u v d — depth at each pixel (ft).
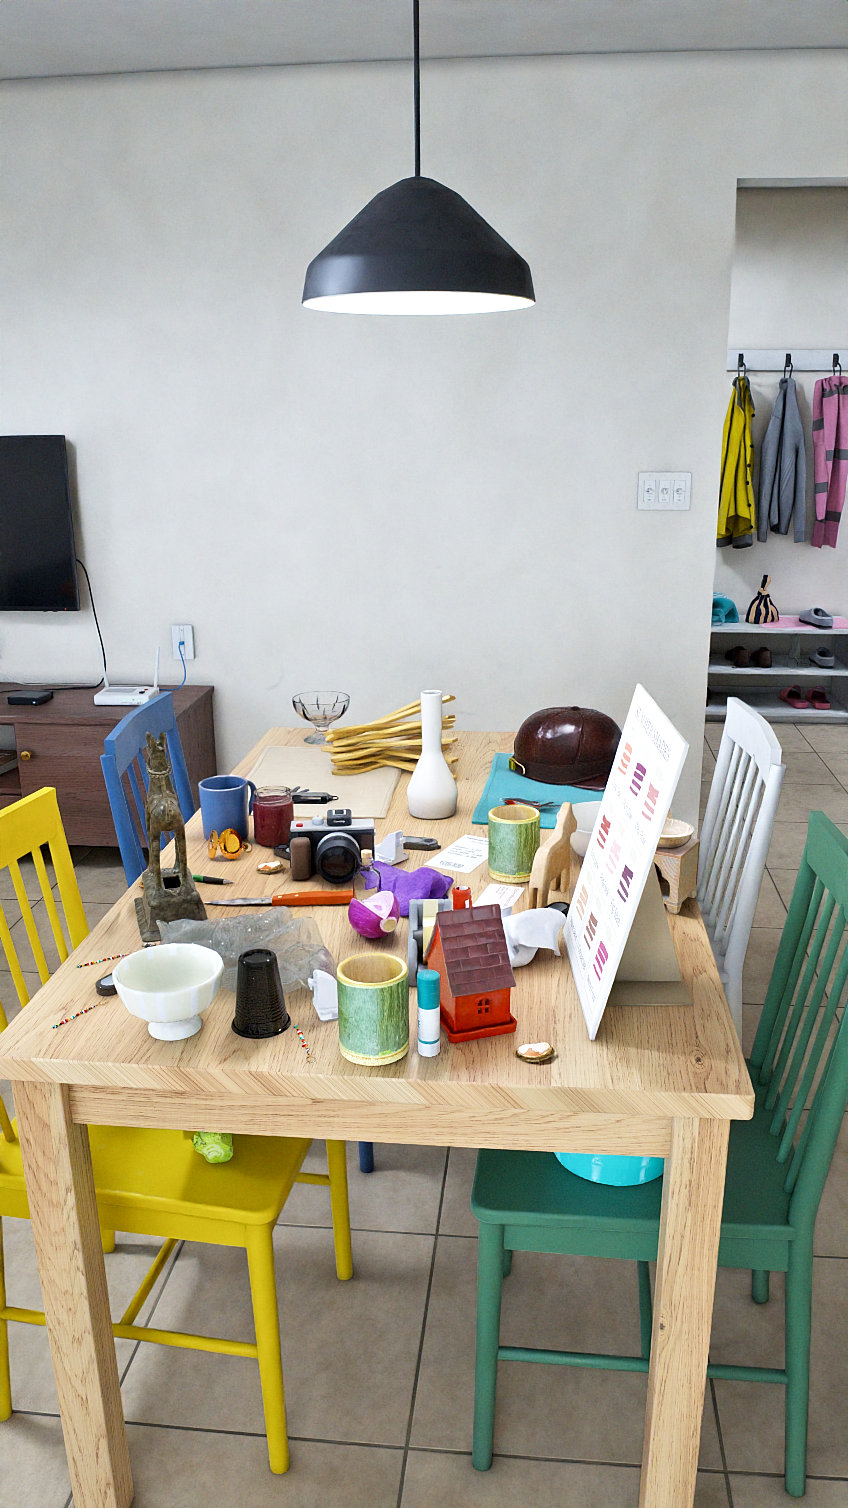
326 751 7.461
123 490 12.155
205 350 11.644
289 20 9.534
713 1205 4.069
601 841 4.734
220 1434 5.387
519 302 5.573
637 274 11.020
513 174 10.870
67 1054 4.136
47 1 8.962
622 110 10.609
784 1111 5.171
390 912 4.937
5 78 11.009
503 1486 5.109
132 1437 5.367
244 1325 6.058
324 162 11.007
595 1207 4.752
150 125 11.062
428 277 4.838
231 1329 6.030
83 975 4.726
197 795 12.269
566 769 7.035
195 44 10.122
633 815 4.323
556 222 10.957
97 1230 4.591
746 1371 4.897
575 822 5.549
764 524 17.754
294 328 11.493
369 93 10.786
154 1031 4.243
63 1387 4.650
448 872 5.774
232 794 6.088
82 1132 4.425
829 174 10.587
